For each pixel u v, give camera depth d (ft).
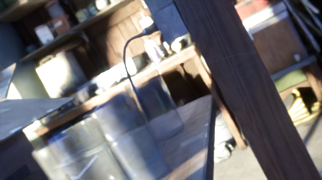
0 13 8.969
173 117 2.482
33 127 9.011
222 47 1.964
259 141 2.040
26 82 9.418
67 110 8.671
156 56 7.768
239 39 1.938
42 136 8.532
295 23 8.342
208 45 1.976
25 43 10.497
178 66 9.499
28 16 10.317
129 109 10.124
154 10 2.004
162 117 2.689
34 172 2.070
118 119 9.318
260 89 1.975
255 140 2.043
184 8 1.957
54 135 9.453
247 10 6.904
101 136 8.350
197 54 7.465
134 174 1.697
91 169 2.262
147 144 2.128
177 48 8.224
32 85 9.606
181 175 1.375
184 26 1.991
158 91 10.069
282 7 6.775
